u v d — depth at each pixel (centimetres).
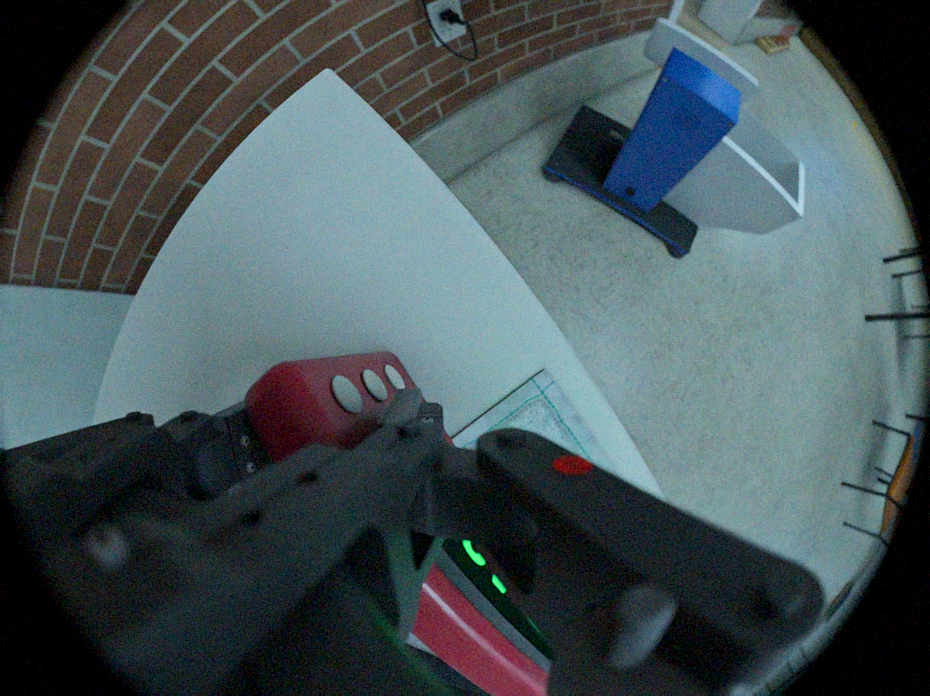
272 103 41.1
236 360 17.3
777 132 77.8
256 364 17.0
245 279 17.1
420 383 15.4
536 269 101.7
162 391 19.0
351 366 10.2
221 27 20.2
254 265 17.0
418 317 15.4
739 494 88.8
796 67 61.5
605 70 79.9
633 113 93.3
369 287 15.7
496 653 6.4
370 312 15.8
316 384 7.8
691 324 93.2
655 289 95.3
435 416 8.5
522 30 53.0
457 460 5.8
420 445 5.3
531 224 101.6
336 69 42.8
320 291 16.2
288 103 16.7
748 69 76.3
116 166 25.2
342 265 16.0
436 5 37.4
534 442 5.3
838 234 72.8
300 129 16.5
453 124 76.5
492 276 14.8
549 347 14.5
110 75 11.4
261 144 17.0
